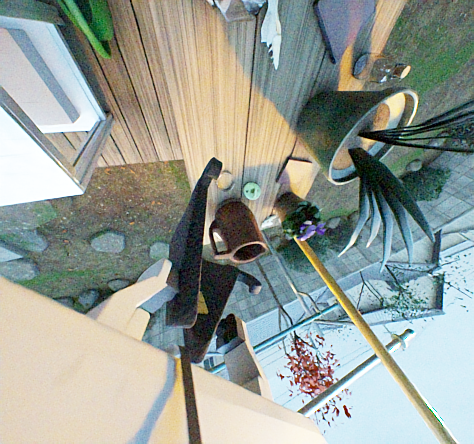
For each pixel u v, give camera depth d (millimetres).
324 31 252
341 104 268
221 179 405
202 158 344
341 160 323
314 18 243
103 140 614
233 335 96
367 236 4924
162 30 199
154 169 1385
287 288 3592
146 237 1969
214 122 299
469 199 3198
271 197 540
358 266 4158
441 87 1941
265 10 218
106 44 589
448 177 3389
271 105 315
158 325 2911
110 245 1791
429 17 1299
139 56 678
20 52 444
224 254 372
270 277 3732
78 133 787
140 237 1931
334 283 542
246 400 55
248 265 3890
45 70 515
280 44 251
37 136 331
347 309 498
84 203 1378
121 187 1395
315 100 322
